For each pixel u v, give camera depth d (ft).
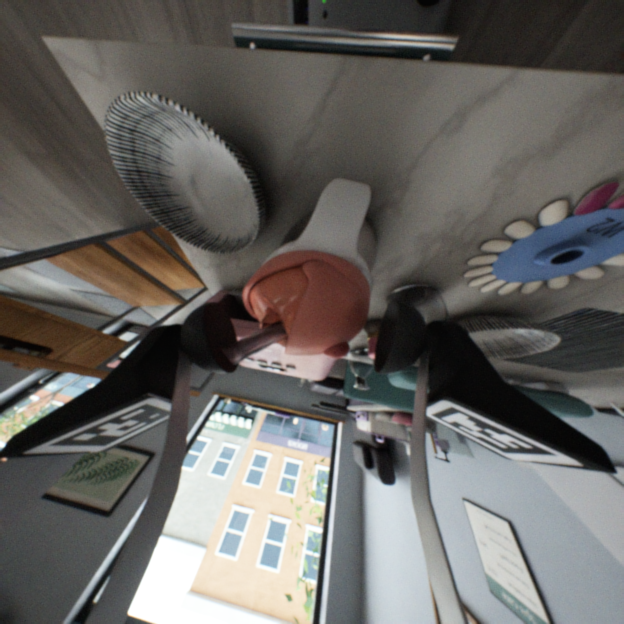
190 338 0.165
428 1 0.934
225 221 0.535
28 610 3.339
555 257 0.455
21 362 1.588
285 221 0.513
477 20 1.154
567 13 1.086
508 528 1.889
